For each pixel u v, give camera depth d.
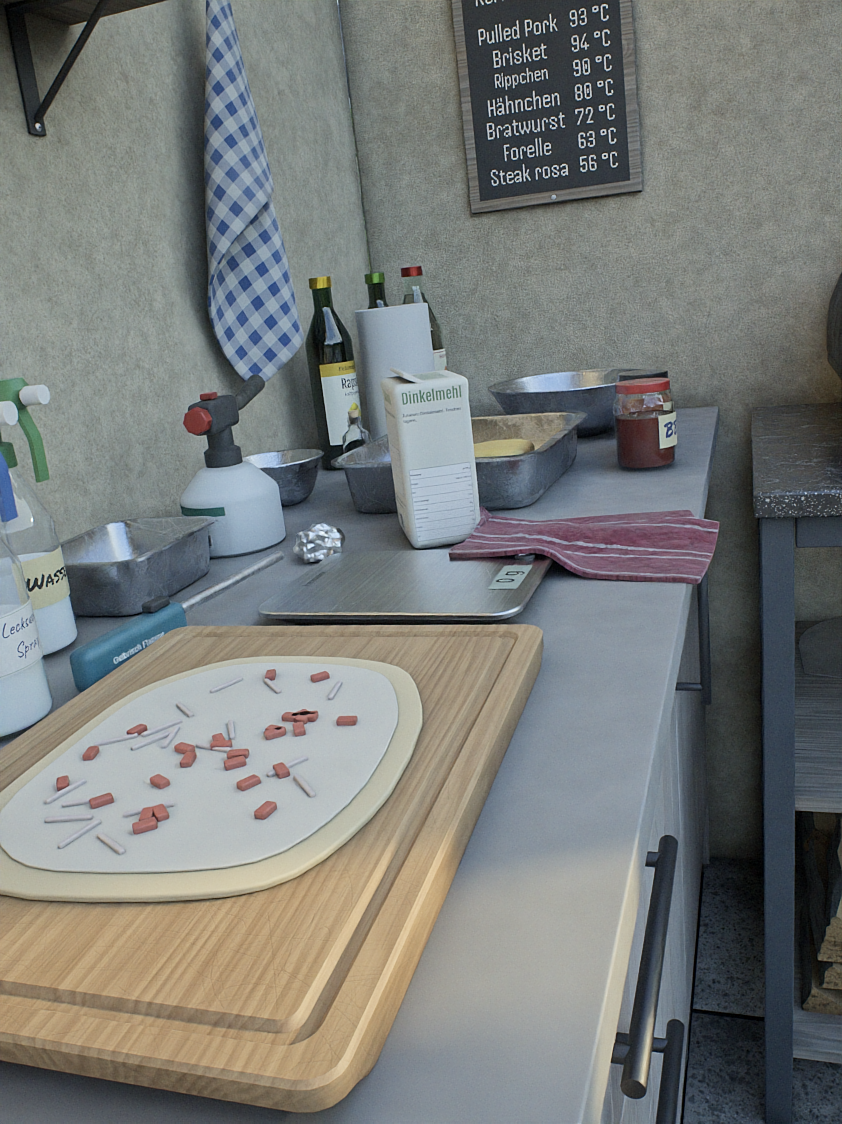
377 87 1.680
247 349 1.266
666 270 1.619
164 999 0.331
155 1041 0.312
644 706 0.560
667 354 1.659
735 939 1.663
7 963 0.360
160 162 1.149
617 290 1.654
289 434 1.462
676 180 1.572
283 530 1.050
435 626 0.669
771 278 1.571
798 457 1.193
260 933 0.362
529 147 1.618
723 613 1.761
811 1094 1.333
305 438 1.515
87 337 1.018
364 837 0.419
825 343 1.573
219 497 0.992
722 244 1.579
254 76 1.373
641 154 1.577
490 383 1.773
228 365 1.294
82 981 0.345
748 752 1.825
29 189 0.936
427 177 1.699
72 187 0.997
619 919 0.379
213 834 0.424
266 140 1.406
